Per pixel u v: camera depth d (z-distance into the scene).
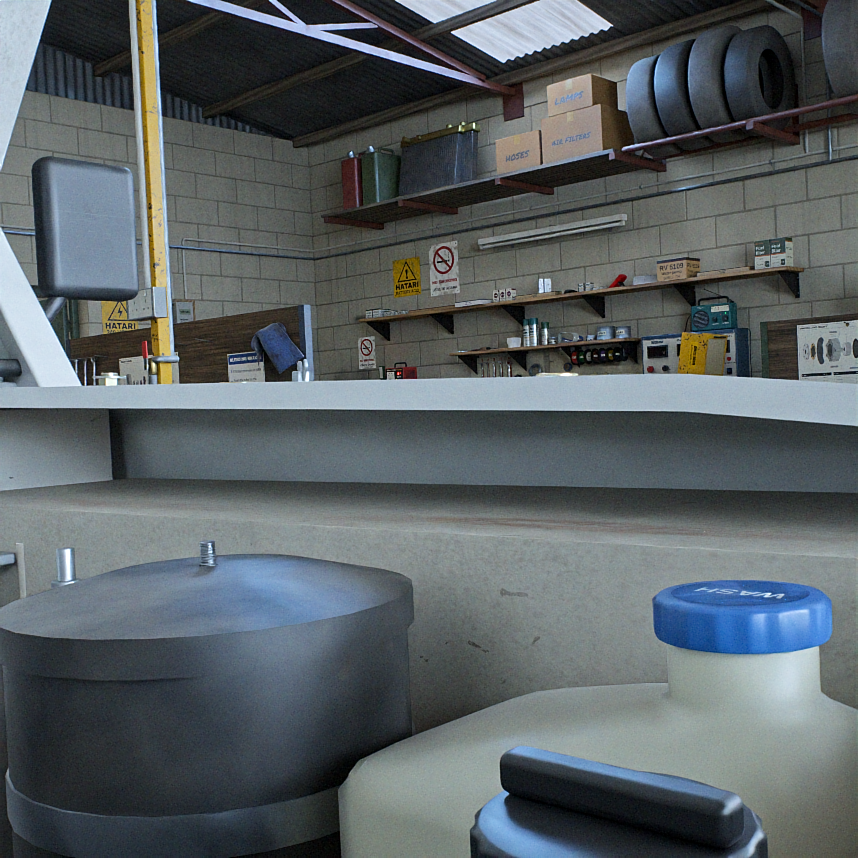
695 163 6.920
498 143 7.246
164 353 3.234
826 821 0.311
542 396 0.574
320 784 0.441
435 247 8.441
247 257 8.864
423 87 8.036
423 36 7.052
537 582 0.539
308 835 0.436
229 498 0.883
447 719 0.584
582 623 0.522
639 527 0.562
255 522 0.687
